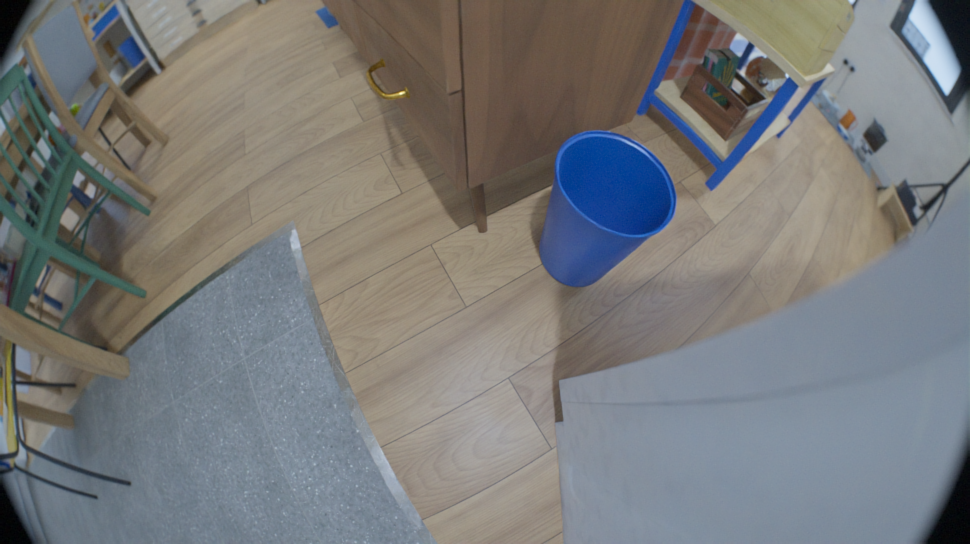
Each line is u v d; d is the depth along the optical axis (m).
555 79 0.361
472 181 0.470
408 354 0.581
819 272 0.645
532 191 0.725
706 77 0.624
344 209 0.708
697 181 0.755
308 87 0.925
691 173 0.765
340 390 0.551
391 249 0.666
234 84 1.004
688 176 0.760
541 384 0.559
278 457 0.489
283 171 0.765
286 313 0.608
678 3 0.301
